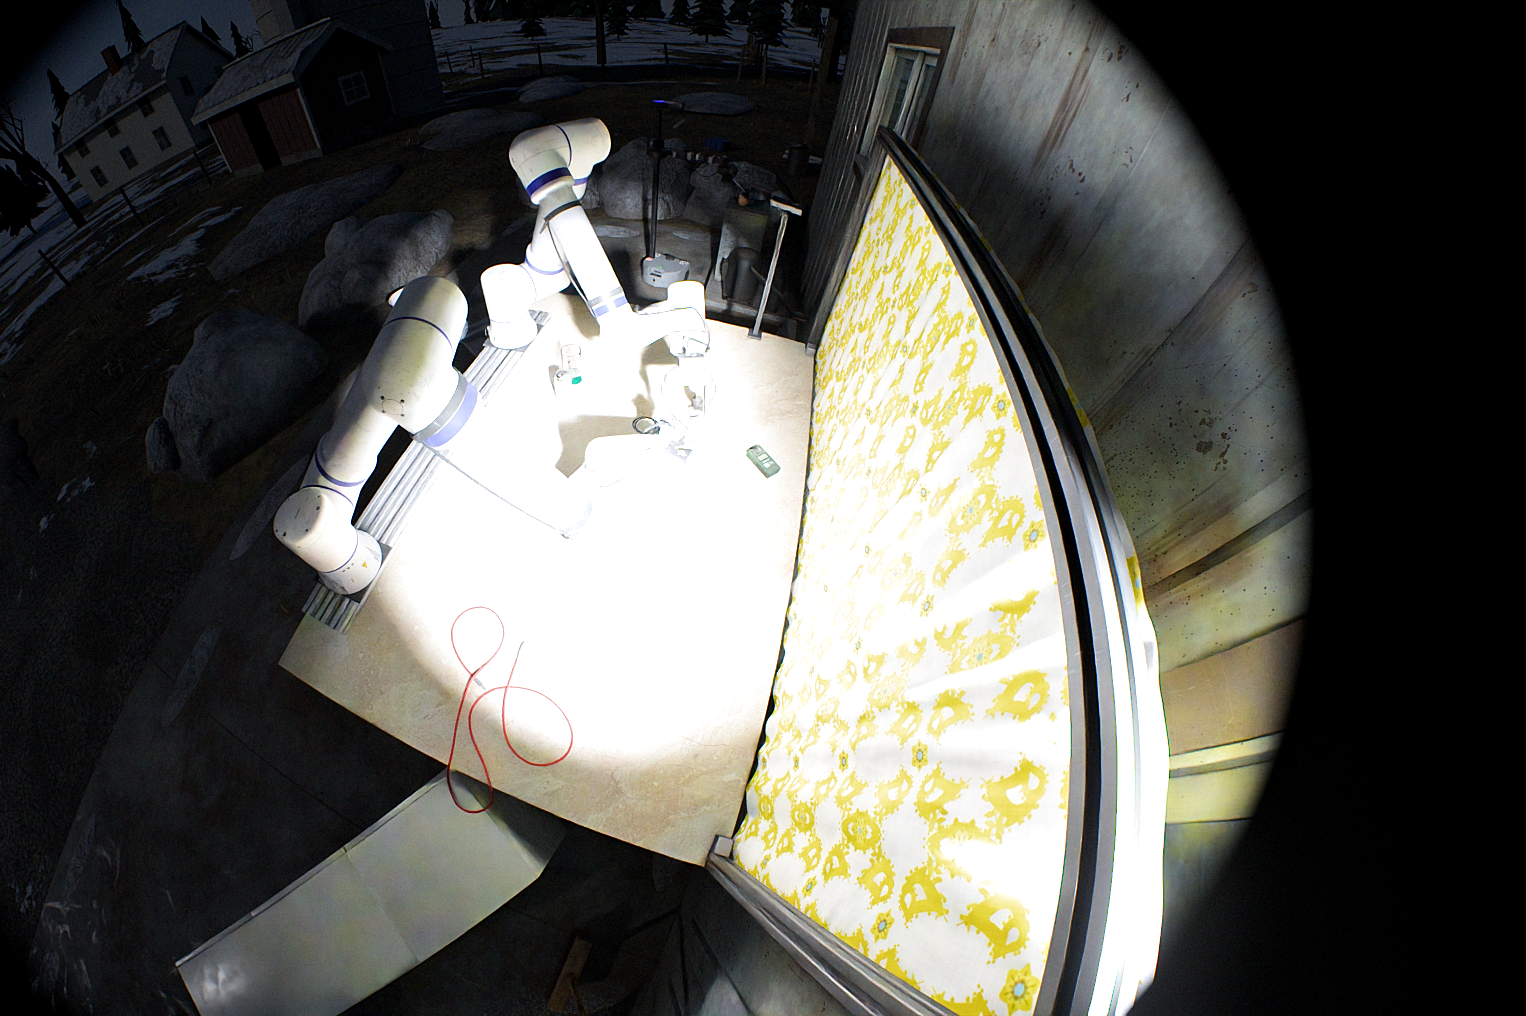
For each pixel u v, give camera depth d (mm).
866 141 1558
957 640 396
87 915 1093
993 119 506
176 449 2389
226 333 2513
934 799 325
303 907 782
